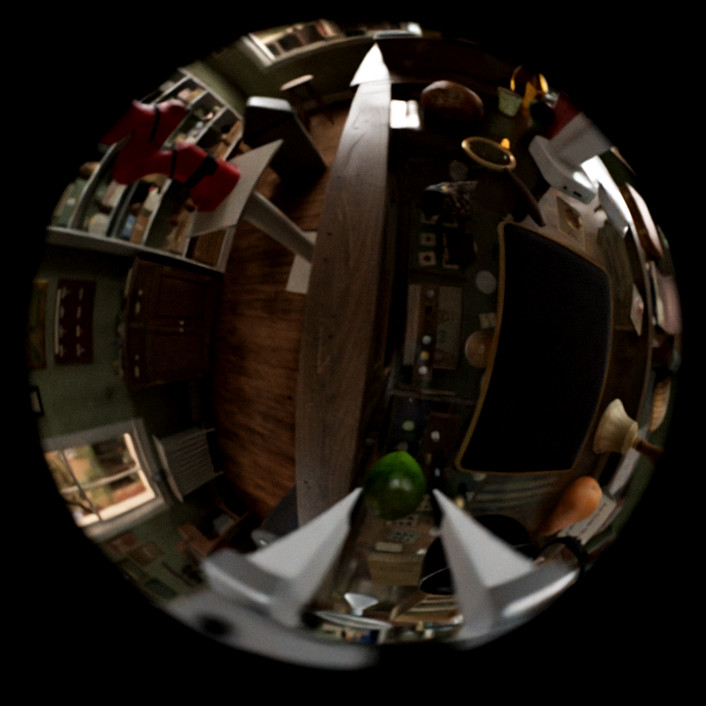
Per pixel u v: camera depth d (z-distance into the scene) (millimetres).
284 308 1263
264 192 1330
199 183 299
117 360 733
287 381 1272
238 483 1540
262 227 618
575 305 105
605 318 88
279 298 1273
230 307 1421
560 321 113
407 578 150
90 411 427
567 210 94
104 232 325
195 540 810
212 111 488
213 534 1225
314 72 568
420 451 393
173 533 790
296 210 1230
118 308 709
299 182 1225
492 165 122
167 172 200
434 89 86
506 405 132
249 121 504
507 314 133
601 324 91
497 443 134
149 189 531
